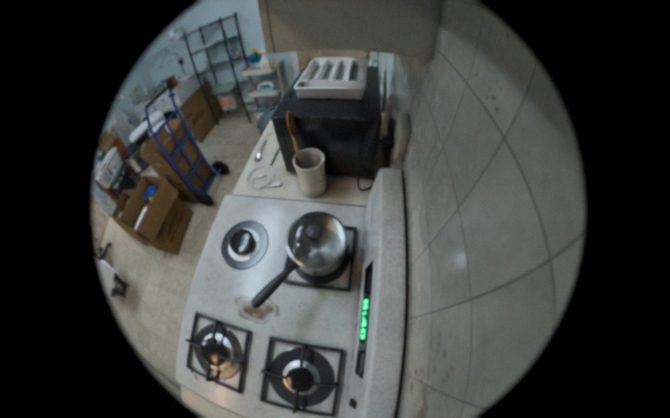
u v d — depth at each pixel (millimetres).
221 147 2365
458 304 193
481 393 97
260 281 602
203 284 589
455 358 165
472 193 196
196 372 411
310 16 269
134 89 1825
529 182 108
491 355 111
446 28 219
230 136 2477
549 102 73
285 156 752
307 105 632
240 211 742
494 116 149
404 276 407
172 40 1492
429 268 303
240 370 438
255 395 409
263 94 2228
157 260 1551
